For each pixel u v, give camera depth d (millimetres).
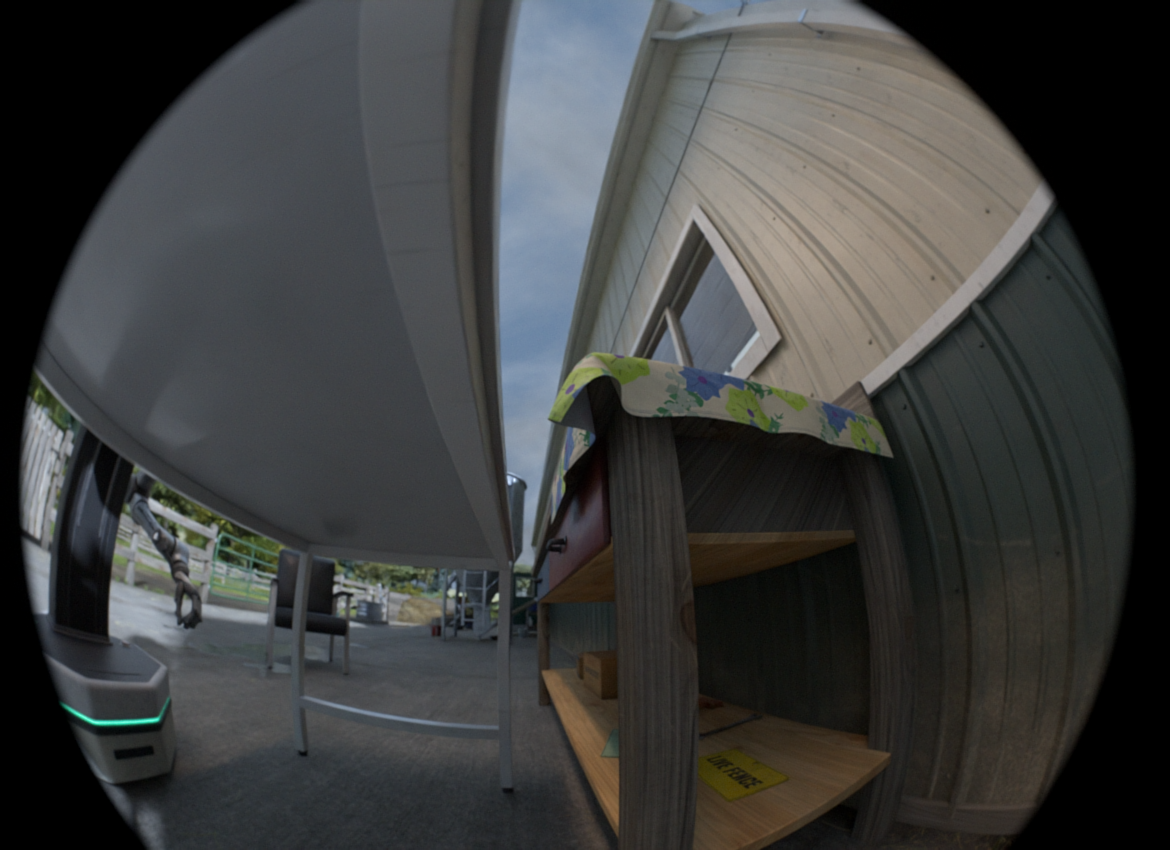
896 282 402
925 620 368
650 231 1868
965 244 194
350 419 274
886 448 449
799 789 307
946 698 263
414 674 2308
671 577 331
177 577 413
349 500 485
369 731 972
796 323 752
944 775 181
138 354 100
